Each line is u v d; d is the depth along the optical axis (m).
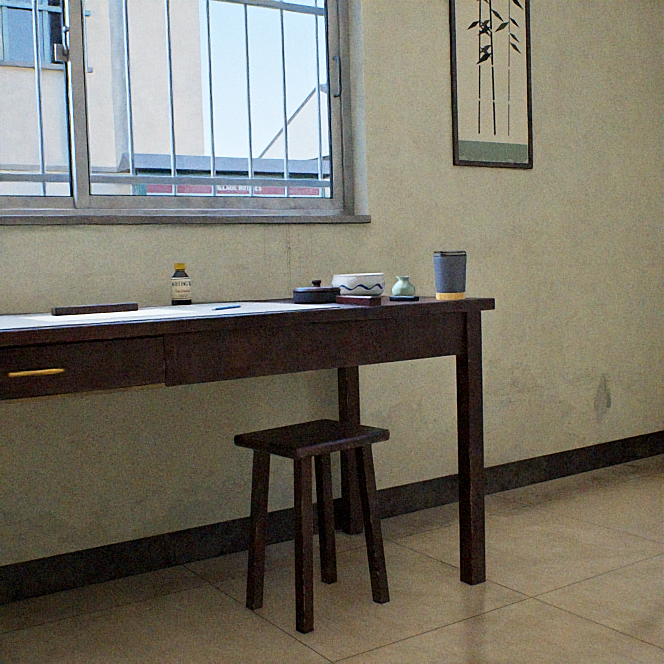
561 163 3.349
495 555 2.555
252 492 2.197
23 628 2.128
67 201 2.452
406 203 2.954
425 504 3.055
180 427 2.548
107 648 2.004
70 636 2.075
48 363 1.689
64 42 2.398
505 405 3.250
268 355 1.964
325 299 2.279
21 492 2.309
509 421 3.265
